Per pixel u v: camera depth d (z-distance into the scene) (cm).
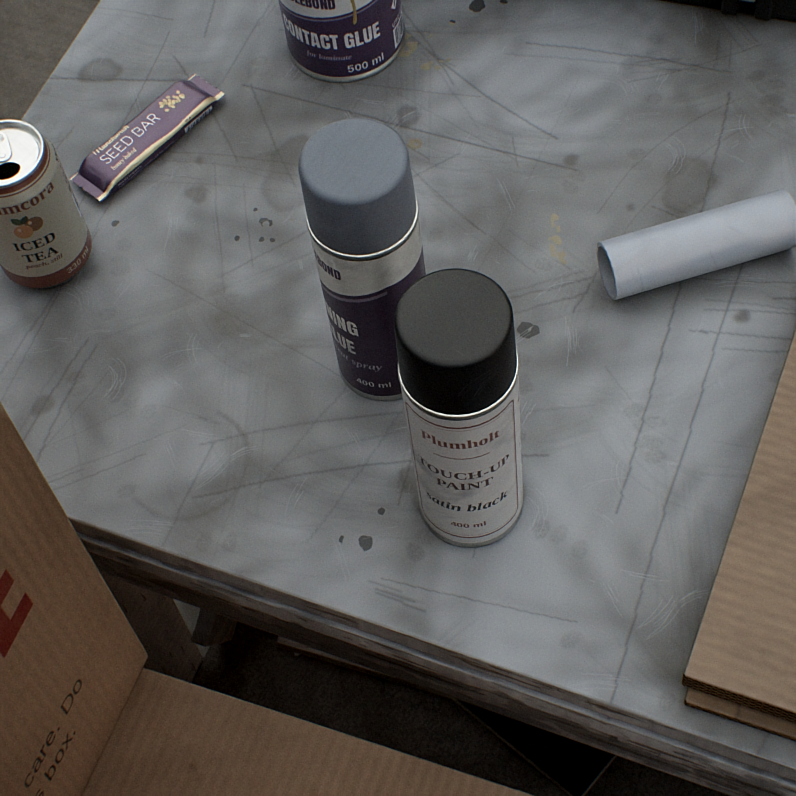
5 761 76.3
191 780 86.6
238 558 95.8
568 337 102.4
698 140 110.3
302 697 162.5
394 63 116.7
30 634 75.1
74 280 108.3
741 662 86.9
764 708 86.1
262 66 117.6
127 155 111.9
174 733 88.1
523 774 156.2
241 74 117.4
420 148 112.0
